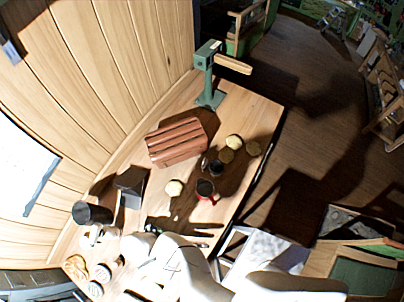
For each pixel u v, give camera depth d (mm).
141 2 479
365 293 600
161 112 940
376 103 1949
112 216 643
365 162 1737
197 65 733
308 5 3644
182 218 687
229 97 1029
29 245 312
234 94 1042
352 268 773
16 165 274
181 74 977
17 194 279
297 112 2090
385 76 1799
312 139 1898
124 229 637
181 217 689
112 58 509
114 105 623
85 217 550
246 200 1550
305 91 2289
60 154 448
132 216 673
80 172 567
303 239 1333
